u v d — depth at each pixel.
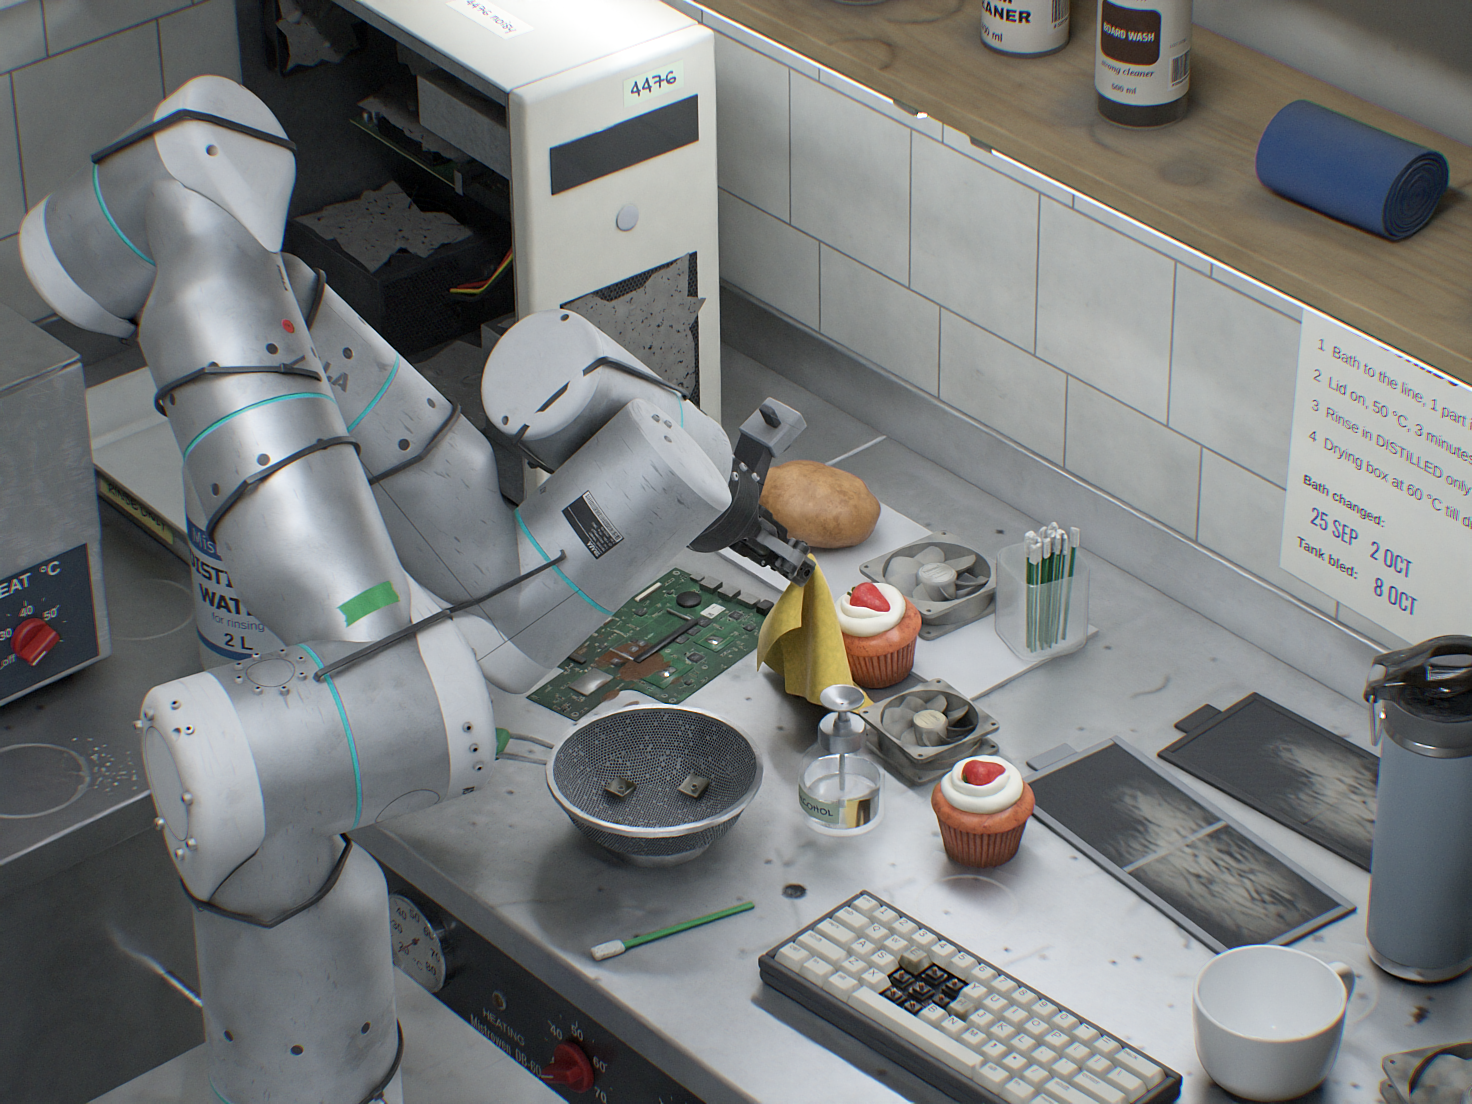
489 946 3.232
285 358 2.705
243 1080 2.724
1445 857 2.968
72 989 3.347
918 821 3.207
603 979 3.053
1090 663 3.379
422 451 2.879
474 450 2.914
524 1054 3.253
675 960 3.070
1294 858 3.163
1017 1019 2.965
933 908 3.118
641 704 3.339
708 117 3.459
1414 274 2.876
